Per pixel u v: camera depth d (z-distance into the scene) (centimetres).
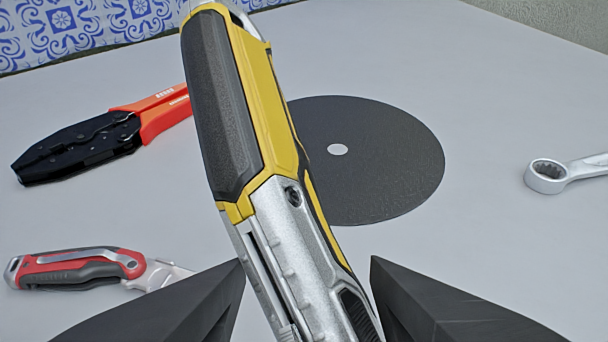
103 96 58.7
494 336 8.1
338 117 54.4
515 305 34.9
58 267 35.2
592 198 43.9
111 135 48.8
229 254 38.8
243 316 34.2
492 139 51.3
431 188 44.8
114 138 48.3
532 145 50.5
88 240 40.0
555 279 36.7
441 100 57.7
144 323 8.7
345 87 60.3
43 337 32.9
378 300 13.4
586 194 44.4
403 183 45.3
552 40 71.3
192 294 10.5
